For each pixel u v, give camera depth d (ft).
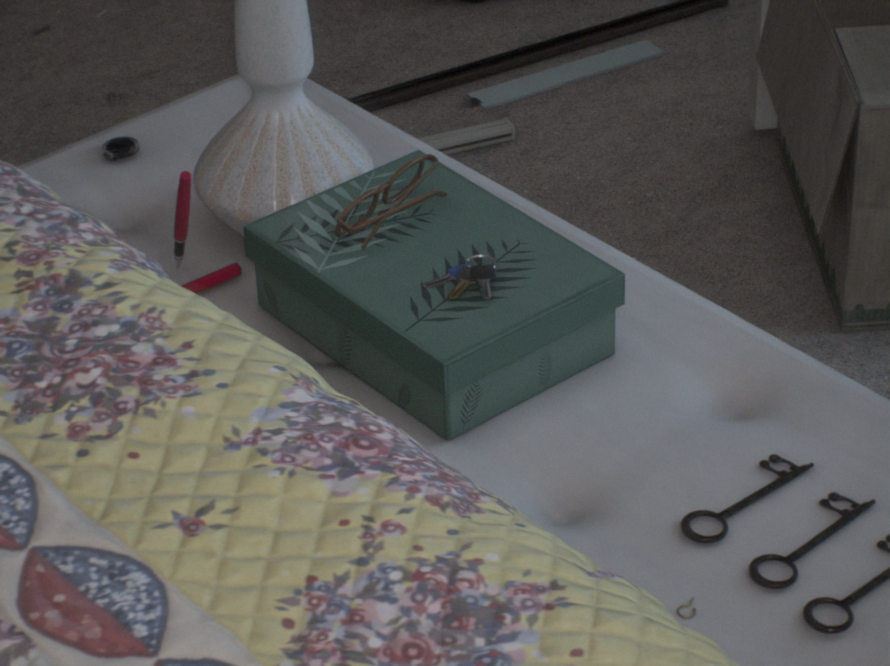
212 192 6.948
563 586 4.106
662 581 5.774
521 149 10.504
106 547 4.176
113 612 4.013
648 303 6.784
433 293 6.359
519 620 3.998
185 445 4.424
